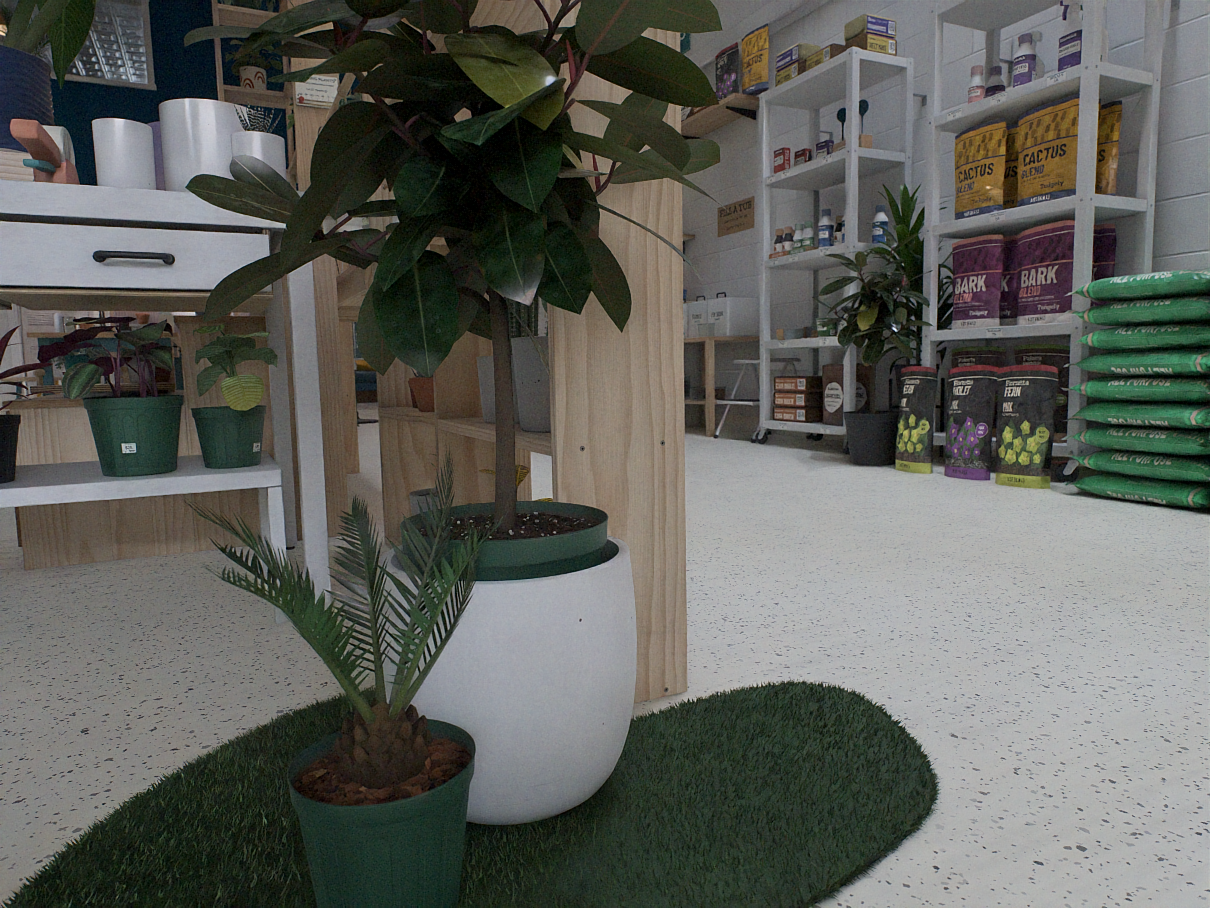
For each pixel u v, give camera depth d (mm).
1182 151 2913
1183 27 2888
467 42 723
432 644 728
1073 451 2847
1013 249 3217
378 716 636
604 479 1033
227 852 757
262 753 945
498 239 722
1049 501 2524
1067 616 1405
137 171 1358
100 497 1319
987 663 1196
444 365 1526
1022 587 1587
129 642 1373
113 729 1036
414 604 674
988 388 2972
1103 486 2533
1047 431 2752
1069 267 2885
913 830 762
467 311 894
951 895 682
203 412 1441
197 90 9340
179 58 9237
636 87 818
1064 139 2876
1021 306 3040
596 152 745
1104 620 1380
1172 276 2306
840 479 3086
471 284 883
